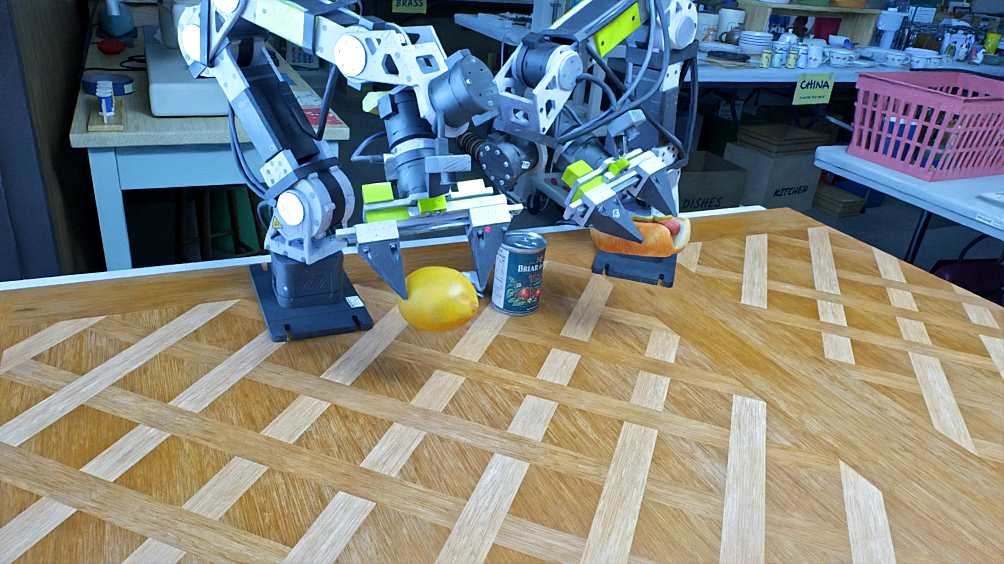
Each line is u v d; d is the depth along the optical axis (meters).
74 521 0.609
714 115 4.547
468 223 0.787
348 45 0.761
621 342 0.959
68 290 0.955
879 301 1.146
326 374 0.833
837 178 1.876
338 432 0.743
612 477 0.717
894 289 1.193
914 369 0.962
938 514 0.710
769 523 0.679
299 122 0.908
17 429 0.705
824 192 3.929
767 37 3.336
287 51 5.256
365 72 0.766
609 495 0.694
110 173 1.473
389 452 0.722
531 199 3.298
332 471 0.690
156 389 0.781
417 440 0.742
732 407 0.845
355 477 0.686
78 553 0.580
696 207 3.366
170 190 2.405
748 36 3.352
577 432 0.777
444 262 1.135
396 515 0.647
